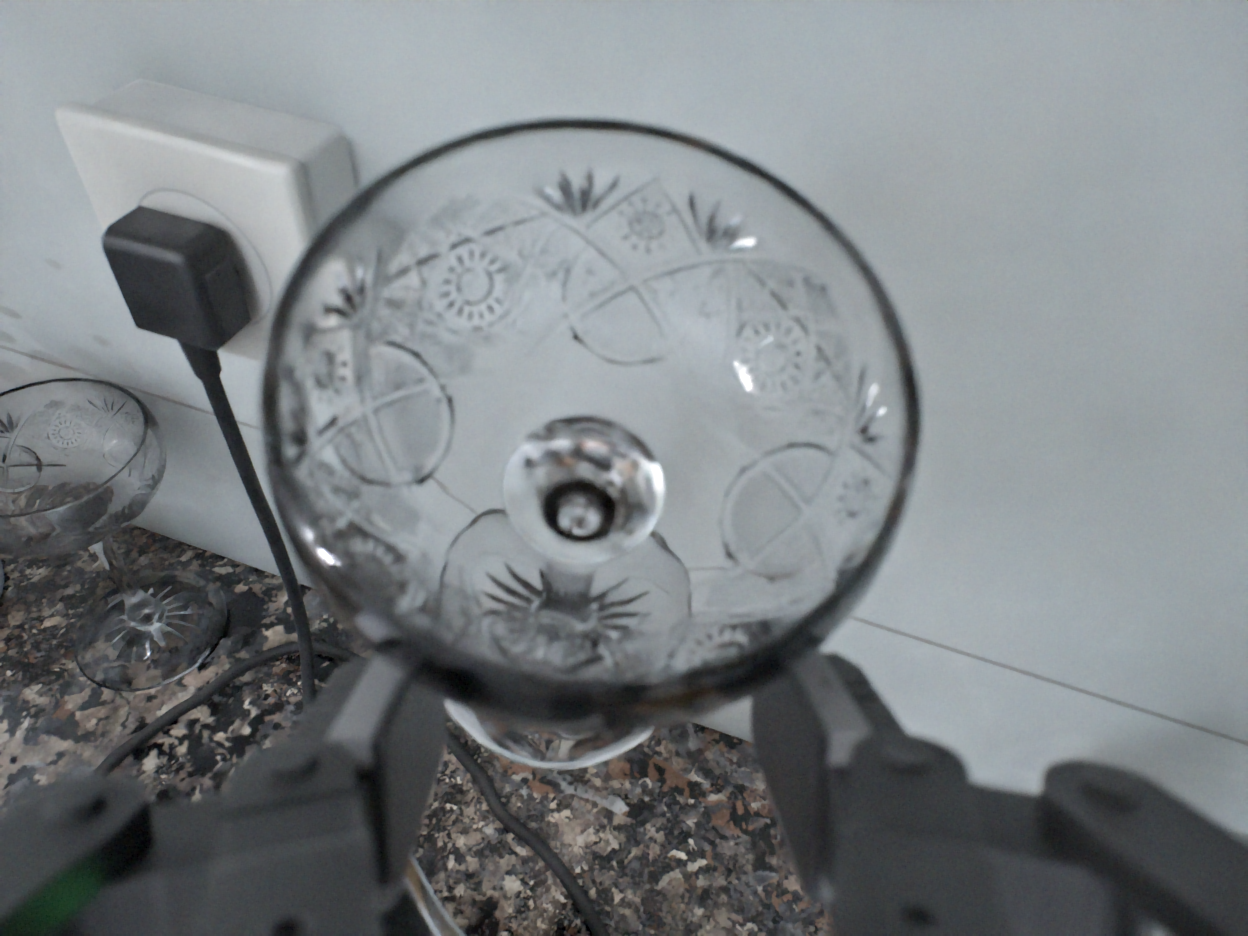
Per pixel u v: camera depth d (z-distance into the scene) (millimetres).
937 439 270
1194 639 292
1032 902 83
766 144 223
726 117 222
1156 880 72
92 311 375
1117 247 212
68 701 433
